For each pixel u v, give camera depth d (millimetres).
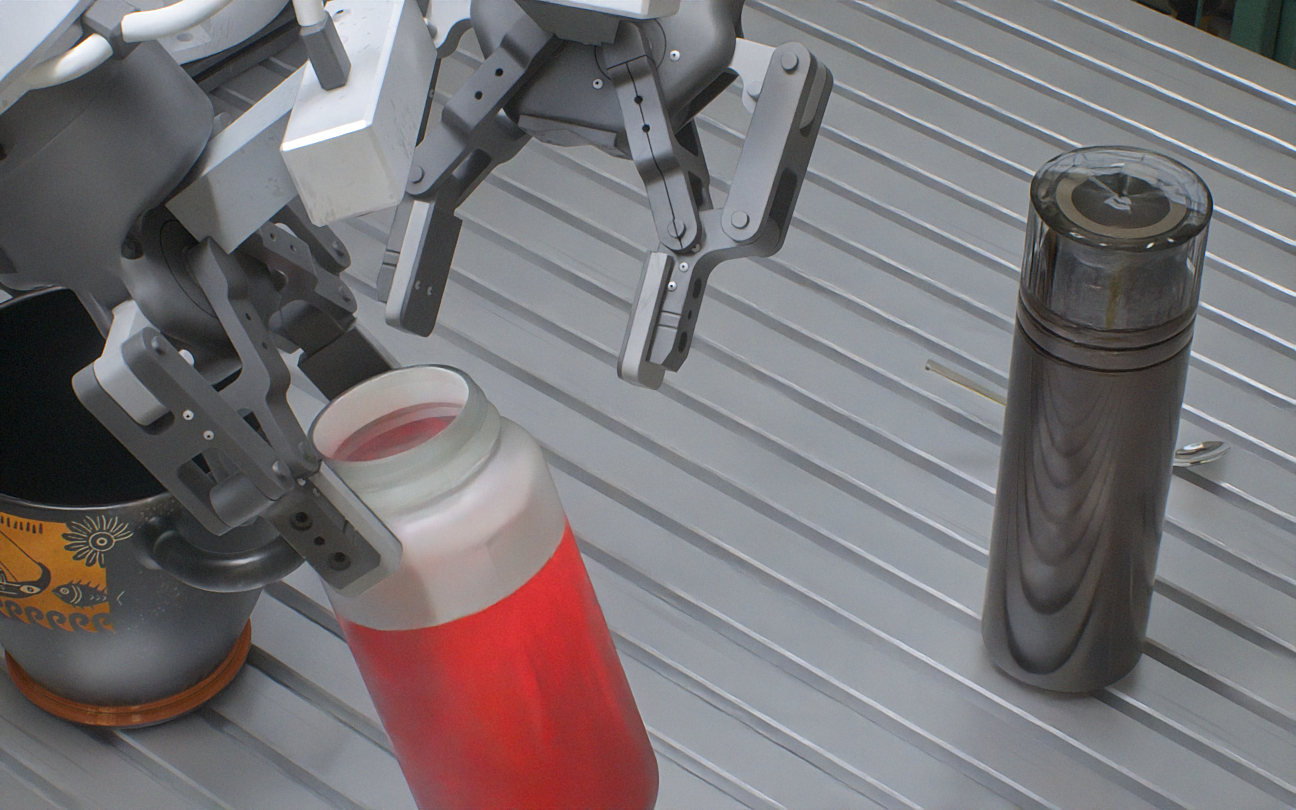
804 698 1443
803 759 1430
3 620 1360
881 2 1892
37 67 814
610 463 1565
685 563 1510
